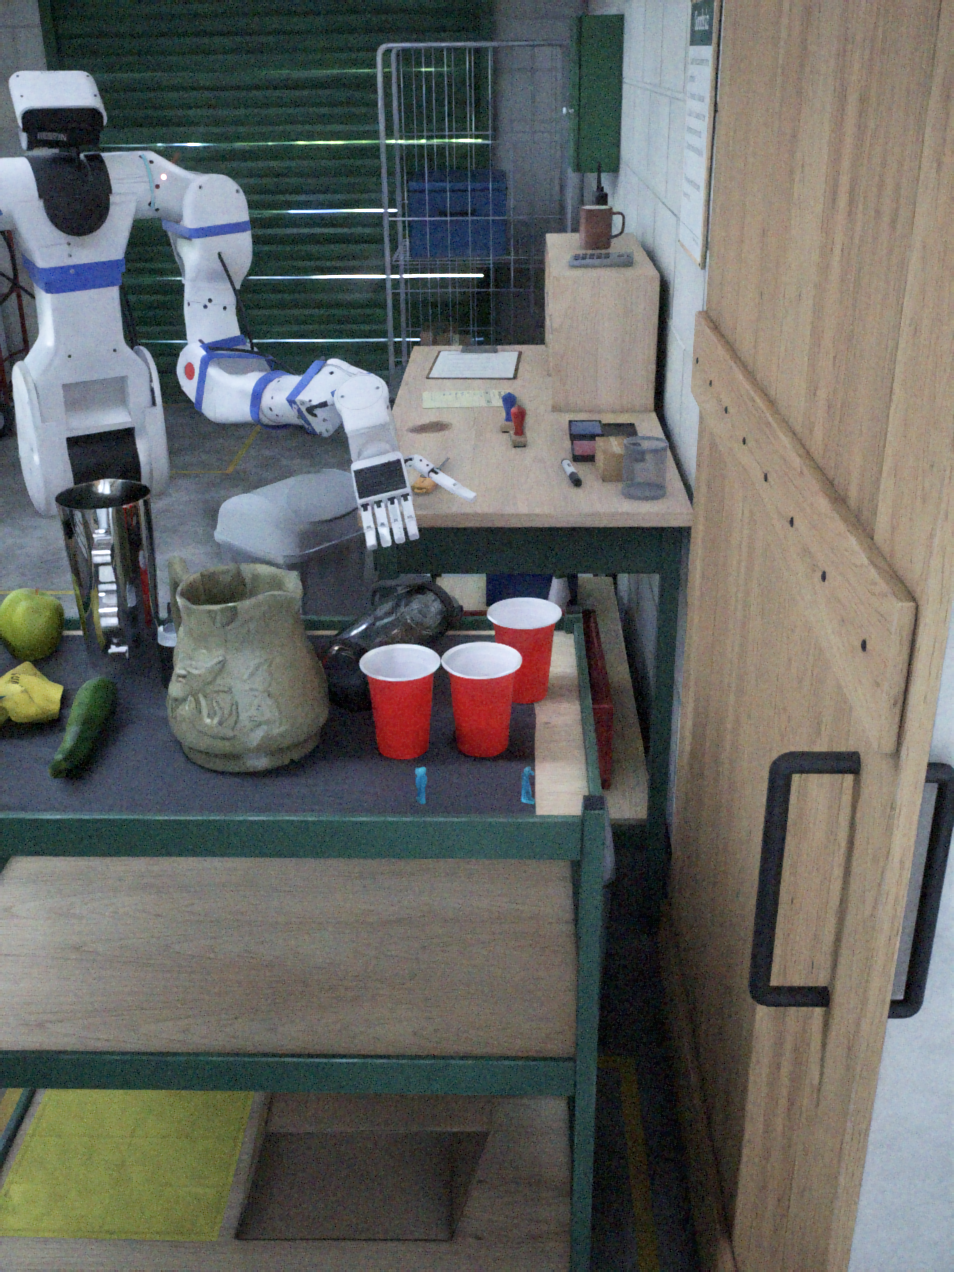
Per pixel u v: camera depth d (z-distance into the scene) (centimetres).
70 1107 200.6
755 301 146.2
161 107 611.7
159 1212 182.1
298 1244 176.9
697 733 192.7
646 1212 199.8
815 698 117.0
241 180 623.7
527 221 631.7
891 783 93.4
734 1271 158.2
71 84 187.8
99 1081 153.8
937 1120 119.6
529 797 142.1
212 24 596.2
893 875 95.2
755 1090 146.2
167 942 174.5
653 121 309.5
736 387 149.6
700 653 189.6
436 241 548.2
